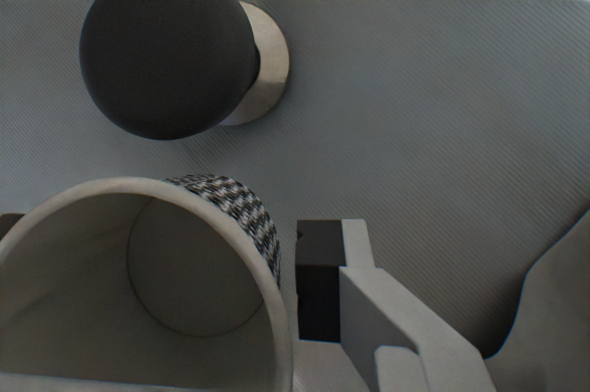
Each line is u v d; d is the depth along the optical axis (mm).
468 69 175
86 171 218
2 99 230
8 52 230
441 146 177
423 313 61
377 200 183
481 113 174
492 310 172
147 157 210
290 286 192
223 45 109
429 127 178
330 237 81
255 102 181
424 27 179
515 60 171
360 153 185
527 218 169
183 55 110
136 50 113
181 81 110
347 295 71
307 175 191
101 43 116
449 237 176
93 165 217
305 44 191
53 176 223
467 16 175
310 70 190
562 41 167
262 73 178
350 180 186
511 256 171
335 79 188
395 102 182
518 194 170
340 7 187
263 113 183
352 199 186
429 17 178
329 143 188
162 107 112
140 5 113
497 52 172
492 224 172
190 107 111
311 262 75
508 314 171
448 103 177
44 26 224
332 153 188
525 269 170
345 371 186
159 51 111
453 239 176
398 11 181
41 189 224
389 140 182
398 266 181
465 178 175
